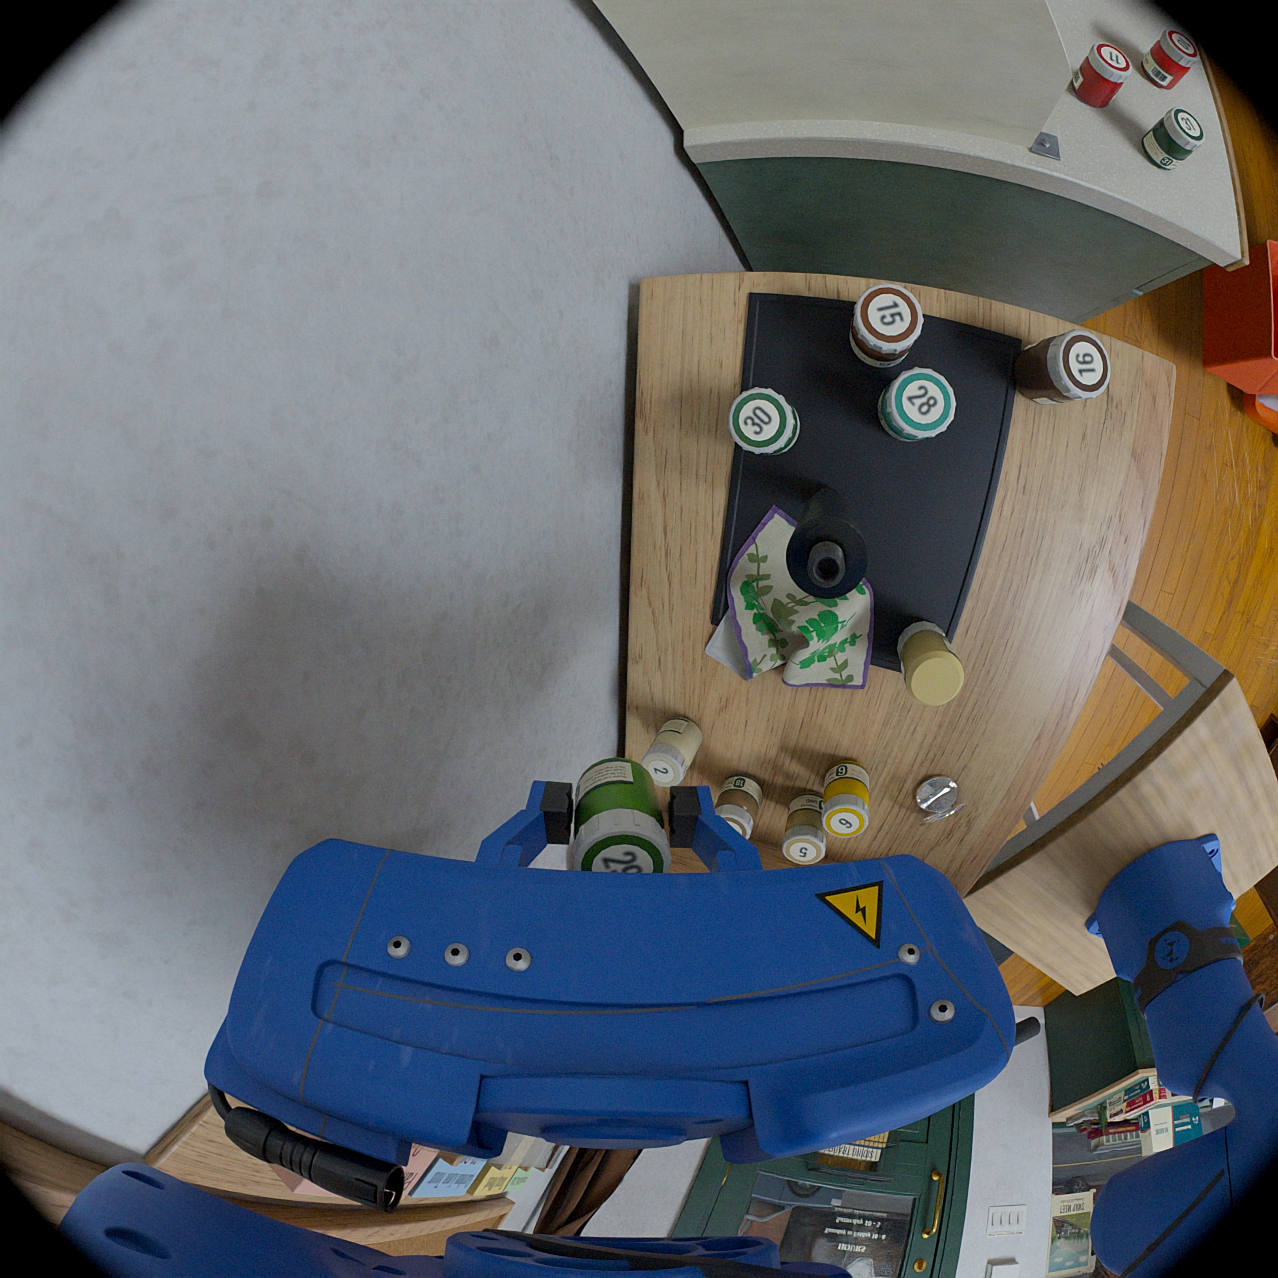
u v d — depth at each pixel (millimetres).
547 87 120
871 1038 67
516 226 151
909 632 247
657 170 237
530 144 133
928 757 283
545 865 330
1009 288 334
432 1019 70
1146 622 294
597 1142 56
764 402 196
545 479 232
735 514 276
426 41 63
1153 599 693
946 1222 565
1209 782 194
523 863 125
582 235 194
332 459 118
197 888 88
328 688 136
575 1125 55
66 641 53
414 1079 56
